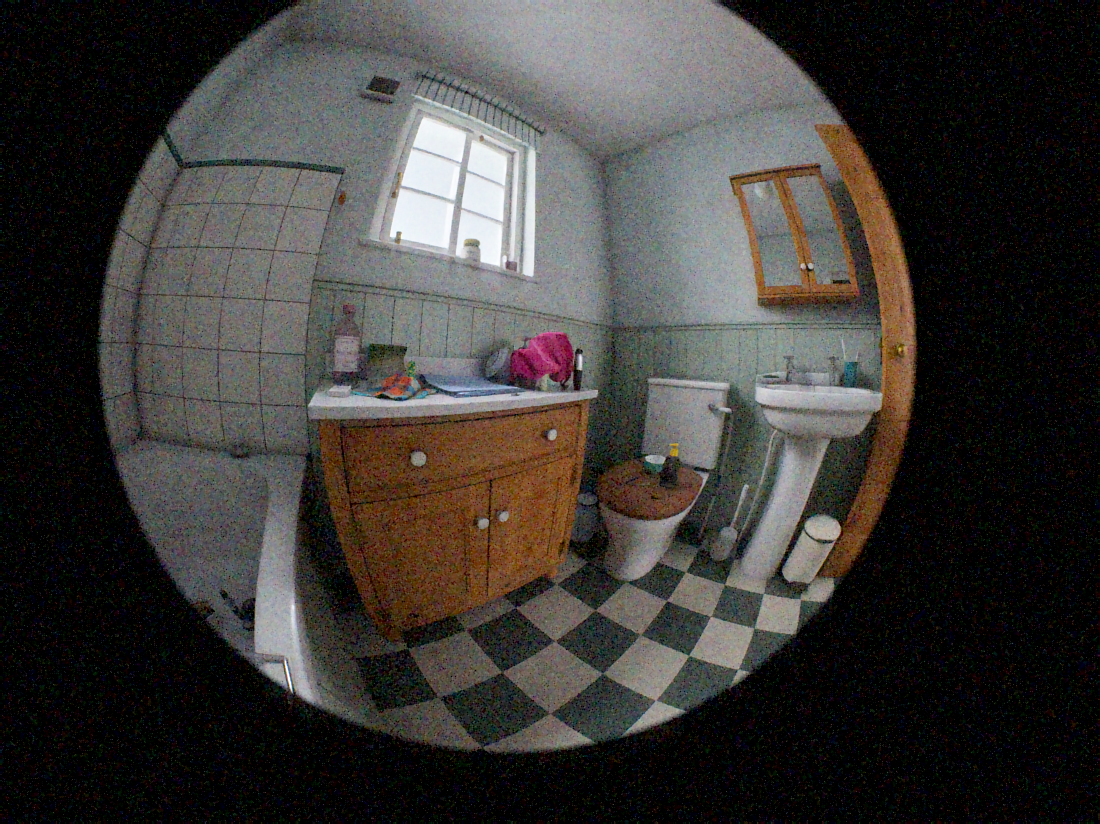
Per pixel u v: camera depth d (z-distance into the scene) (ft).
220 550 0.821
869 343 0.961
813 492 1.431
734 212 2.798
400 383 1.651
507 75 2.755
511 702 0.623
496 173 3.863
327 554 1.774
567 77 2.682
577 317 4.258
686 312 3.711
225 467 1.191
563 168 4.149
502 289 3.335
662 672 0.644
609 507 2.211
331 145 1.865
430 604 1.437
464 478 1.670
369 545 1.219
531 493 2.089
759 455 2.404
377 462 1.324
